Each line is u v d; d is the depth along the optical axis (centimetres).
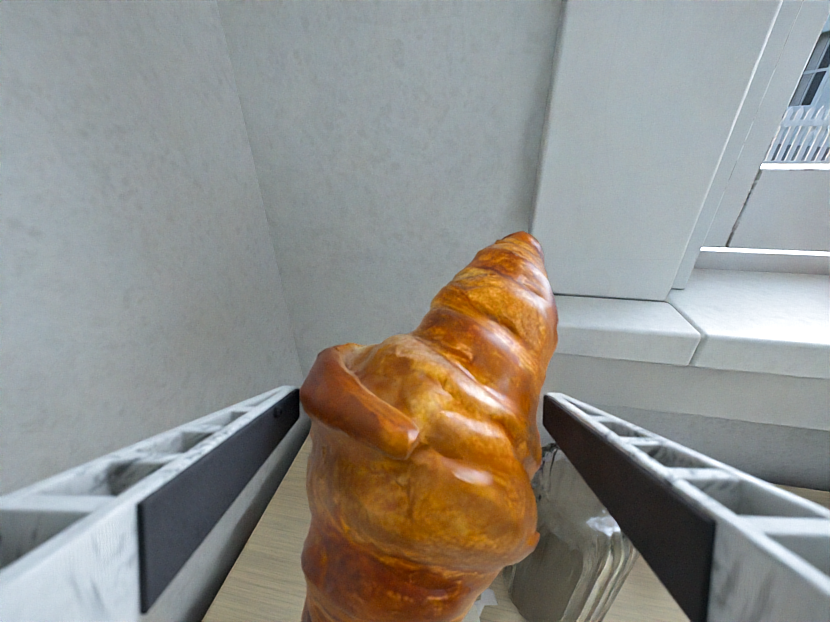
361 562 7.6
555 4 17.8
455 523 6.9
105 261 15.5
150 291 17.8
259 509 29.0
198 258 20.7
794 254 25.6
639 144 18.5
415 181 23.4
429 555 7.1
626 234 20.8
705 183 18.8
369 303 29.0
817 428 24.7
